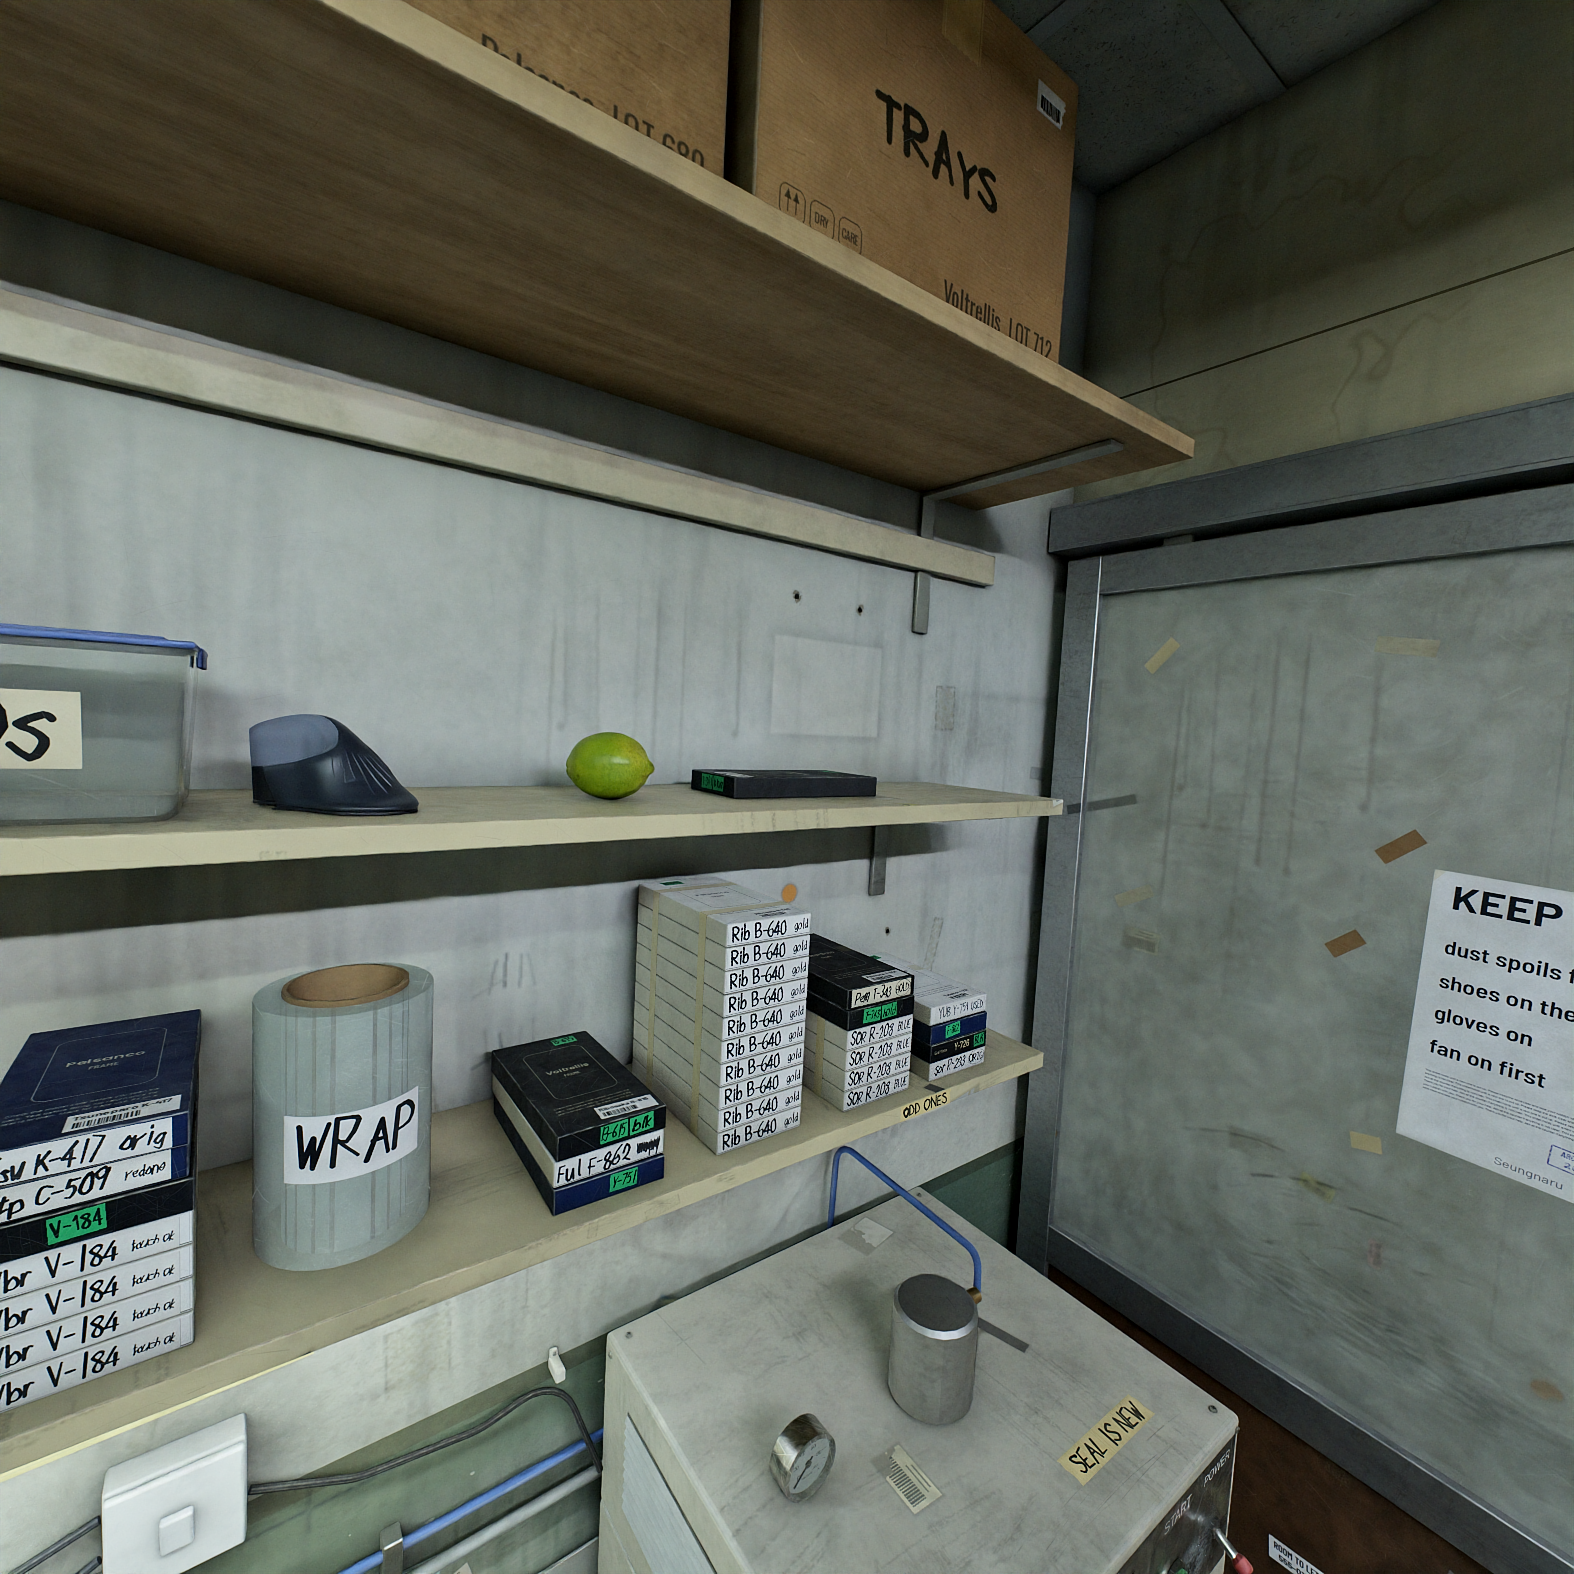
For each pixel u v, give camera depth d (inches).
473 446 25.34
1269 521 36.83
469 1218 21.59
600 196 17.65
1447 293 32.35
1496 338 31.11
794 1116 27.19
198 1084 21.24
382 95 15.03
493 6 16.46
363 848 17.41
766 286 20.97
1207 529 38.76
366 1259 19.81
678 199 17.61
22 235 19.22
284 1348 17.35
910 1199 33.78
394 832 17.77
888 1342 30.52
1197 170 40.69
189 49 14.18
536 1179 23.11
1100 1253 43.89
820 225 21.63
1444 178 32.42
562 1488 30.81
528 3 16.86
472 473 26.05
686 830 22.48
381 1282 19.05
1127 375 43.89
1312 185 36.37
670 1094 27.89
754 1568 22.15
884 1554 22.70
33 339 19.01
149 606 21.31
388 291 22.22
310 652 23.70
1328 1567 34.77
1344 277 35.34
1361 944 33.72
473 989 27.61
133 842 14.97
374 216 18.80
